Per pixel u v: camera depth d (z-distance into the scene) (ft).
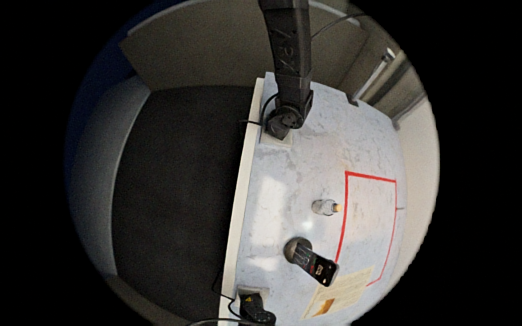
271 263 0.858
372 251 0.796
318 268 0.517
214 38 2.702
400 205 0.923
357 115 1.298
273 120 0.841
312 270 0.550
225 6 1.572
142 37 1.862
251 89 4.850
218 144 4.135
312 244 0.897
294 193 1.029
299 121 0.737
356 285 0.667
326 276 0.429
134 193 3.594
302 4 0.172
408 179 0.977
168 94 4.928
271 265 0.852
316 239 0.909
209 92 4.829
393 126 1.305
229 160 3.985
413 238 0.513
